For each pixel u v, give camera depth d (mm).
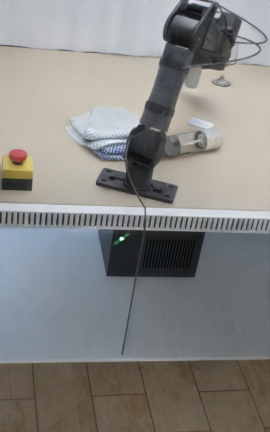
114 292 2270
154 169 1849
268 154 2007
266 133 2114
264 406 2281
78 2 2328
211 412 2230
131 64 2394
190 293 2320
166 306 2251
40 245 2413
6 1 2299
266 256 2549
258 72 2498
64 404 2172
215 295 2330
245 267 2478
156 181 1781
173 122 2085
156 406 2218
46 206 1647
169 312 2230
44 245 2417
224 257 2508
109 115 1978
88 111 2065
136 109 2121
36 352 2012
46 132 1927
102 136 1878
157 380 2307
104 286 2287
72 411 2155
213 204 1751
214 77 2405
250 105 2261
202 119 2129
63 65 2307
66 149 1868
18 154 1656
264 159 1980
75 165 1808
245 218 1731
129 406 2202
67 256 2386
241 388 2331
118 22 2396
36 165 1781
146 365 2354
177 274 2371
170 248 2306
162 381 2306
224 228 1739
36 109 2028
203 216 1708
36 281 2260
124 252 2285
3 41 2369
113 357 2039
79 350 2042
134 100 2169
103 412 2169
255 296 2356
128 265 2317
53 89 2151
